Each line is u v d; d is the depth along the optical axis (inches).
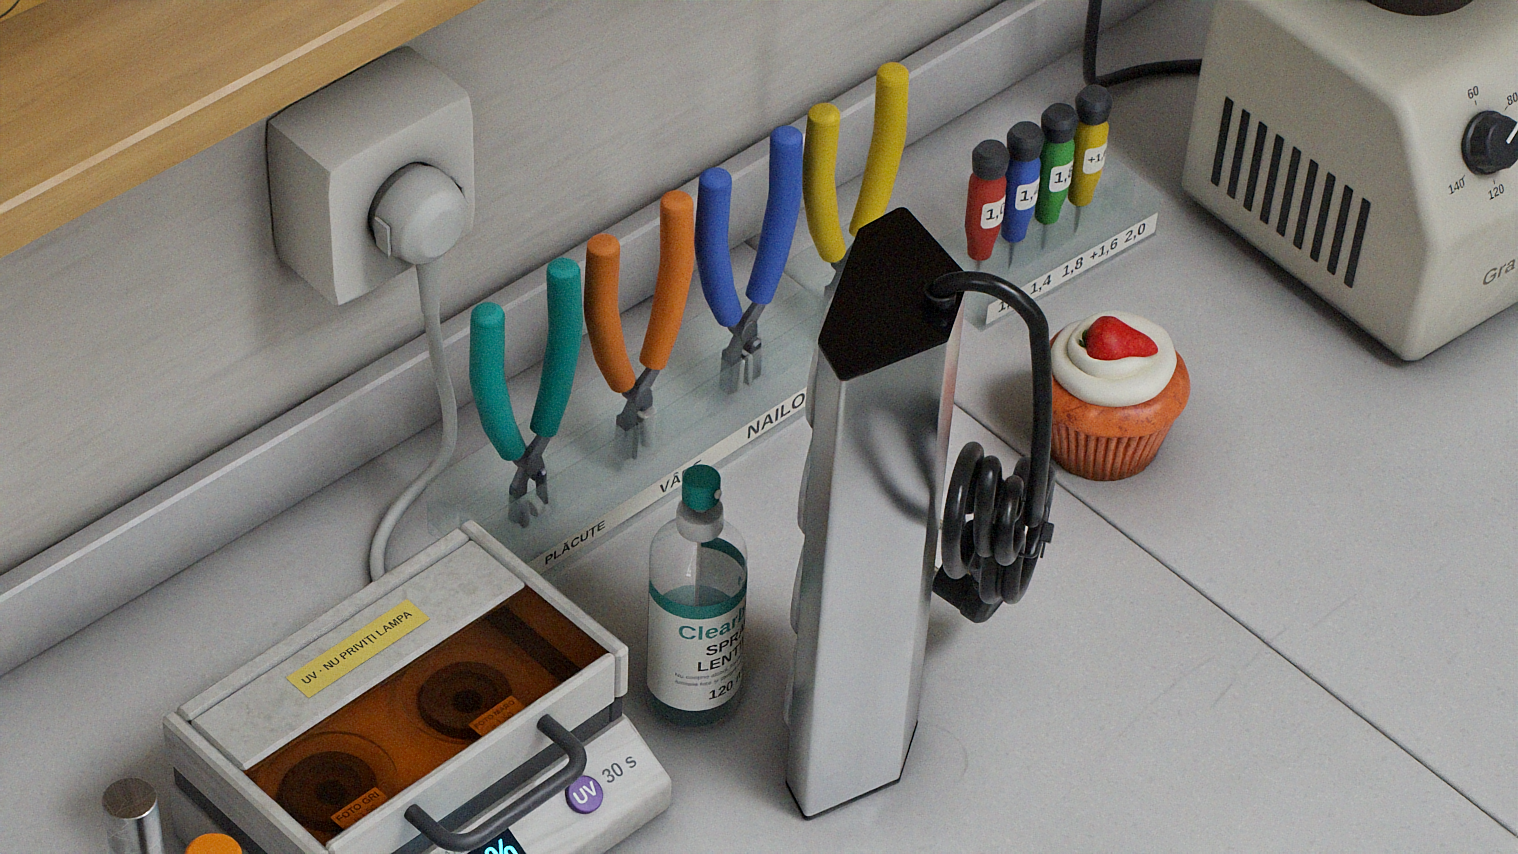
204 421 68.12
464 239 69.80
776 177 68.08
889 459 58.80
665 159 72.37
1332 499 69.79
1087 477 70.24
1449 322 71.24
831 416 57.73
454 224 64.47
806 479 60.34
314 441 69.60
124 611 68.87
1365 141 69.34
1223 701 66.68
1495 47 69.00
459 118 64.50
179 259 64.88
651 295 73.81
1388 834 64.62
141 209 63.44
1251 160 72.46
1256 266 73.95
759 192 74.03
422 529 69.99
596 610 68.54
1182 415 71.33
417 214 63.90
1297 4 69.87
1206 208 74.50
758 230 74.84
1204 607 68.14
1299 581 68.49
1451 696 66.59
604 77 69.51
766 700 67.01
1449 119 68.62
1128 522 69.57
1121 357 68.60
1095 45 74.86
